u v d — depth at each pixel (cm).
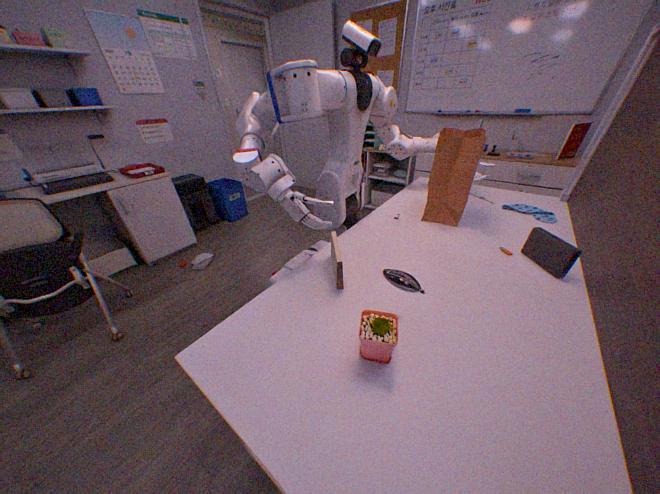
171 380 122.2
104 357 134.6
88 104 172.0
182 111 236.6
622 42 154.3
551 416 41.2
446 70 213.8
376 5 222.0
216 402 44.9
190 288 181.8
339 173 90.9
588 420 40.6
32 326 150.5
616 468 35.4
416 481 34.9
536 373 47.5
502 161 187.3
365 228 101.4
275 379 48.2
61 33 155.8
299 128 325.5
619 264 56.5
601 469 35.3
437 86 223.6
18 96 147.6
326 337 56.2
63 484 89.9
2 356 137.2
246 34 412.3
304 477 35.6
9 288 123.5
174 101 228.7
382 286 70.5
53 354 137.2
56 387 121.1
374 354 49.1
